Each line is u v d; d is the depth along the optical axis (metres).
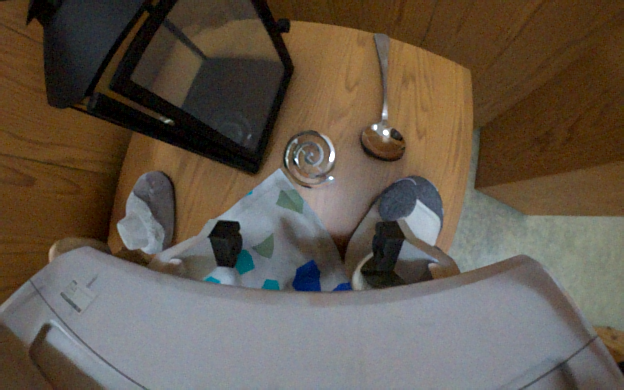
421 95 0.177
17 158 0.147
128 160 0.304
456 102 0.161
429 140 0.172
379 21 0.324
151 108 0.085
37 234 0.190
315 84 0.219
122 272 0.056
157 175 0.246
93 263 0.058
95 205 0.300
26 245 0.169
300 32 0.233
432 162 0.169
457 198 0.154
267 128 0.208
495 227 0.504
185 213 0.252
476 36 0.192
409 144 0.179
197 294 0.050
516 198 0.382
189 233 0.247
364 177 0.192
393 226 0.082
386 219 0.134
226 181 0.239
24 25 0.090
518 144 0.311
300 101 0.222
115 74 0.063
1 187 0.126
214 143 0.236
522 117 0.286
